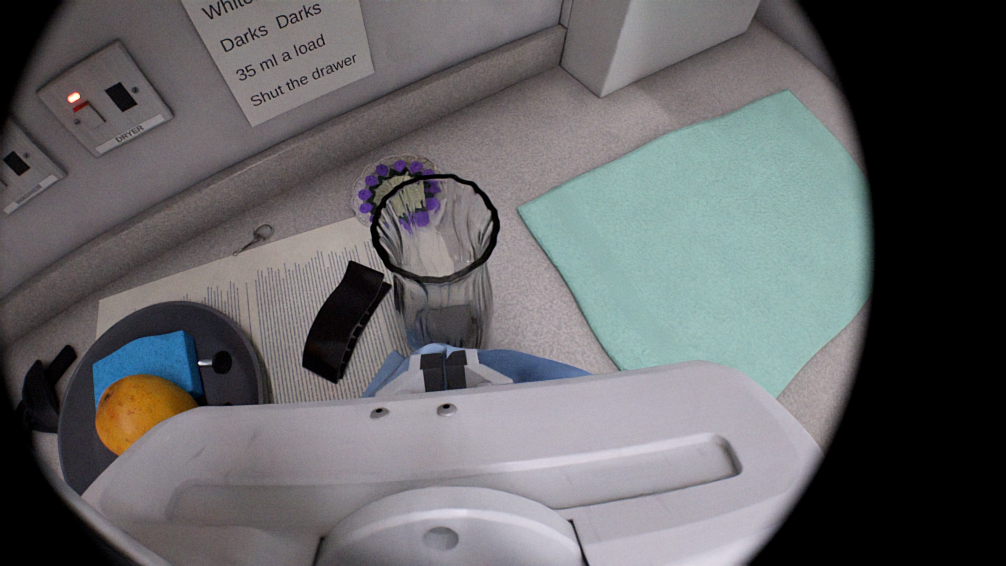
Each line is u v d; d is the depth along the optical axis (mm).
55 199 343
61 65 264
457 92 504
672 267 390
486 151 490
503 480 91
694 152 460
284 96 401
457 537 68
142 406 260
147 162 375
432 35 439
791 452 76
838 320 340
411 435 108
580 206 433
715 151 459
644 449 92
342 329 349
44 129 291
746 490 70
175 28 299
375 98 467
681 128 479
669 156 459
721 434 89
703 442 91
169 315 381
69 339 406
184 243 458
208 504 90
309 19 352
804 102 502
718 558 59
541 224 425
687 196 430
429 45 447
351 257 429
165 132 363
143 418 257
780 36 586
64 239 380
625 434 96
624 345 354
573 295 386
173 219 424
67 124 295
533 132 500
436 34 440
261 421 121
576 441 97
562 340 368
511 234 429
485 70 498
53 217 354
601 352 359
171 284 430
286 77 386
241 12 316
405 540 67
